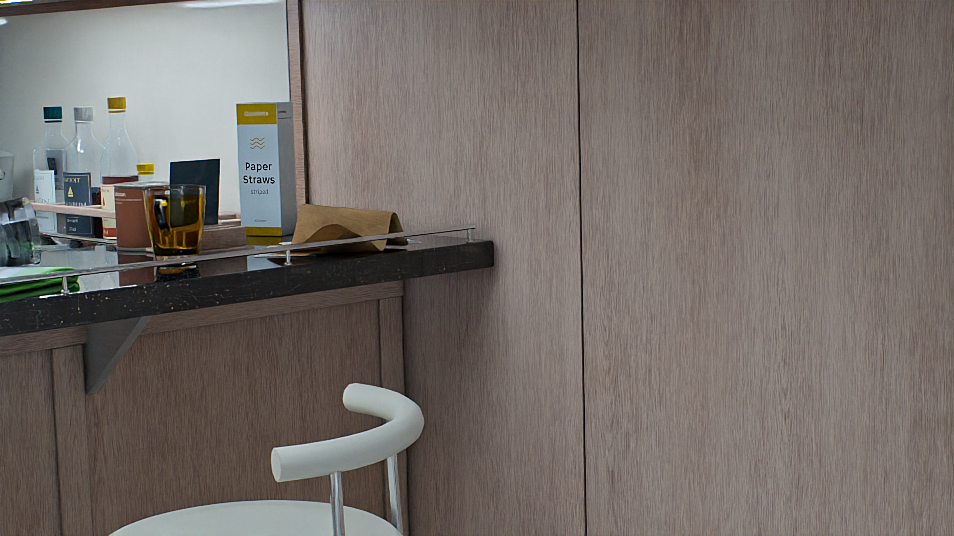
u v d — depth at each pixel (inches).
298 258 85.61
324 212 88.76
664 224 82.72
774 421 78.82
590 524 88.94
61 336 82.87
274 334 92.46
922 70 70.81
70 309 74.04
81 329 83.62
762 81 77.23
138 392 86.60
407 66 96.33
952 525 72.07
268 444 92.76
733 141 78.89
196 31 111.84
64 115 126.77
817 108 75.07
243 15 107.51
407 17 95.86
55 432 83.40
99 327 82.71
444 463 97.61
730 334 80.28
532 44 88.39
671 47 81.16
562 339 89.05
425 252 88.59
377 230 87.92
